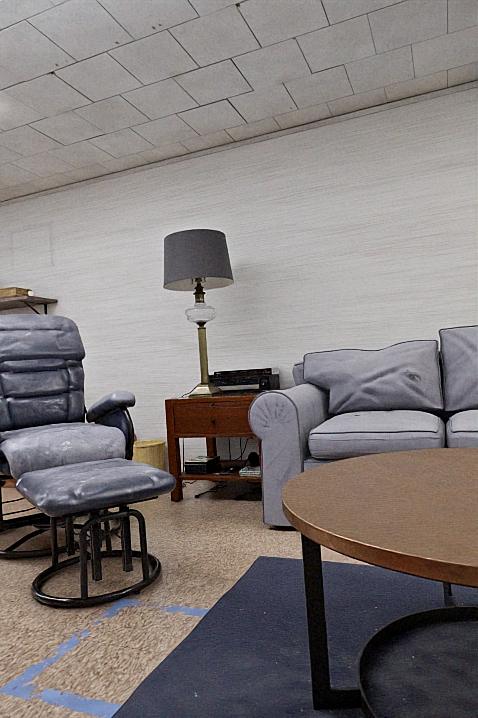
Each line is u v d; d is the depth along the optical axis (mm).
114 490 1580
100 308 3671
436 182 2798
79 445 2066
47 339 2623
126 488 1601
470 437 1902
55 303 3831
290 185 3121
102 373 3664
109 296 3641
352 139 2975
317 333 3056
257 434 2238
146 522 2449
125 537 1677
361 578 1640
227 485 3121
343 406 2510
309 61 2438
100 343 3671
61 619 1509
